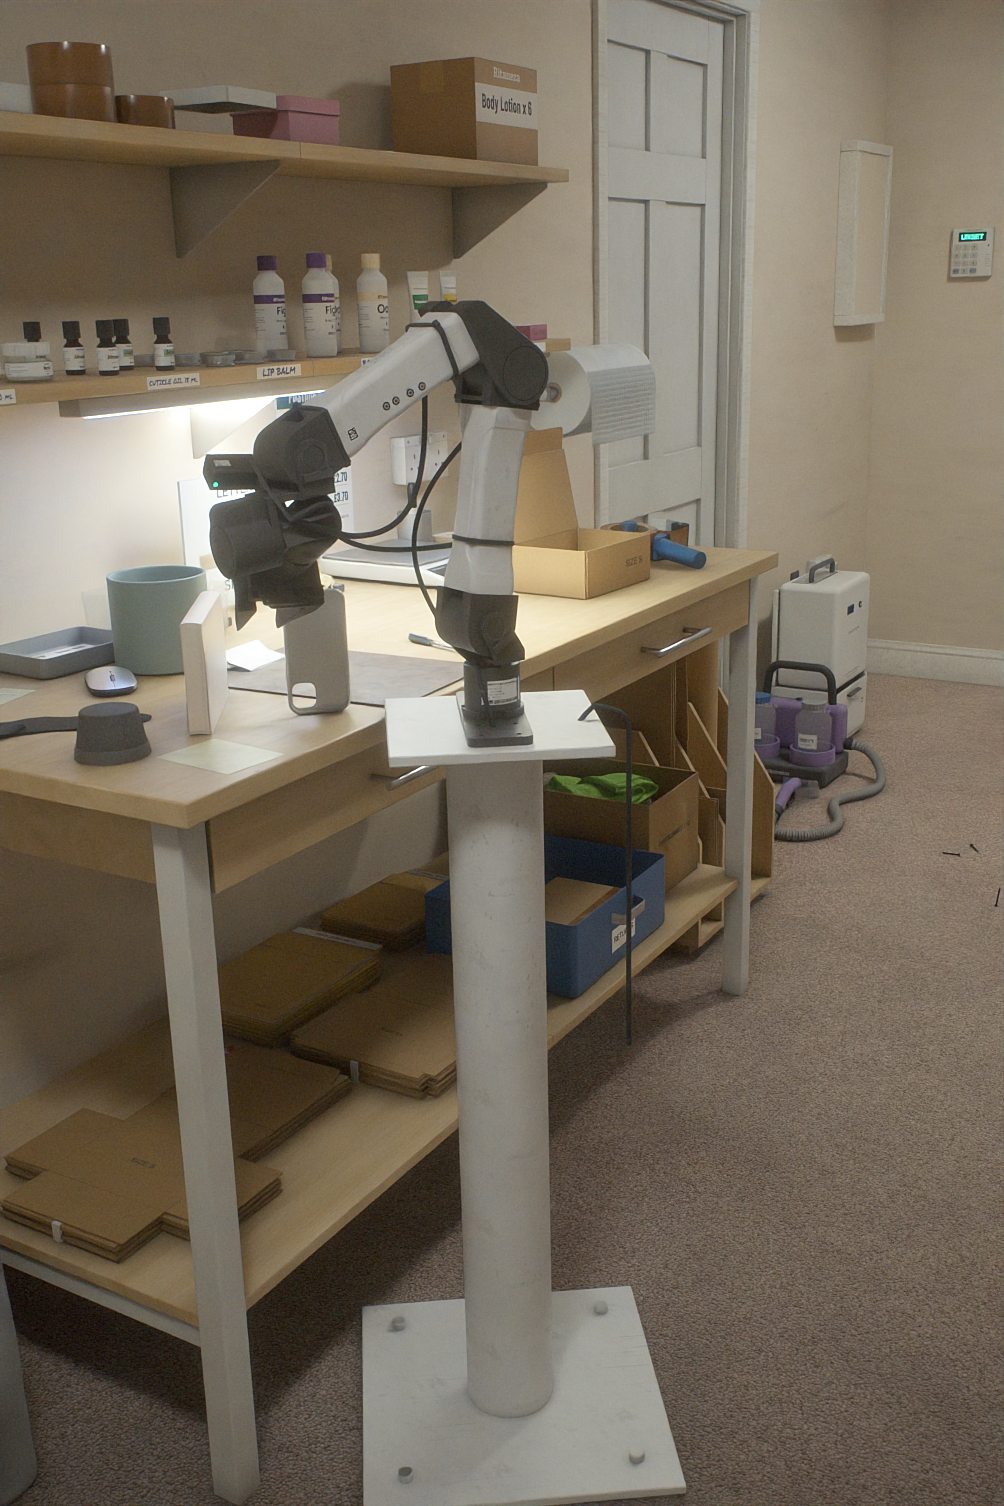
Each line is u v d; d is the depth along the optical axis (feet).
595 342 11.454
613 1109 8.629
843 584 14.674
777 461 14.973
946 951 10.535
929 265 16.504
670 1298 7.019
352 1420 6.317
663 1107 8.637
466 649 5.392
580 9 10.656
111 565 7.528
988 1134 8.289
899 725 15.844
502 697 5.442
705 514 14.120
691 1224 7.563
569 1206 7.735
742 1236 7.459
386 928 8.778
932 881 11.754
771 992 9.994
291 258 8.381
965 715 16.141
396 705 5.805
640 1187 7.882
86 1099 7.254
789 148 14.188
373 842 9.812
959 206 16.192
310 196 8.450
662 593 8.067
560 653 7.000
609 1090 8.833
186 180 7.473
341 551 8.812
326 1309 7.004
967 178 16.080
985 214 16.081
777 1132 8.357
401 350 4.946
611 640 7.652
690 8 12.406
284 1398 6.452
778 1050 9.242
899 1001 9.827
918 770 14.391
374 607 7.900
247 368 7.020
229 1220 5.593
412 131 8.717
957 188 16.156
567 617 7.547
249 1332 6.864
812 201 14.855
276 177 8.191
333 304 7.684
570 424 10.117
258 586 5.132
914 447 17.095
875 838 12.681
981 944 10.631
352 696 6.146
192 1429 6.291
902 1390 6.409
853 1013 9.682
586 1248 7.396
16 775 5.330
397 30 8.923
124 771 5.287
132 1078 7.437
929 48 15.942
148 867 5.405
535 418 10.240
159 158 6.969
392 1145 6.796
